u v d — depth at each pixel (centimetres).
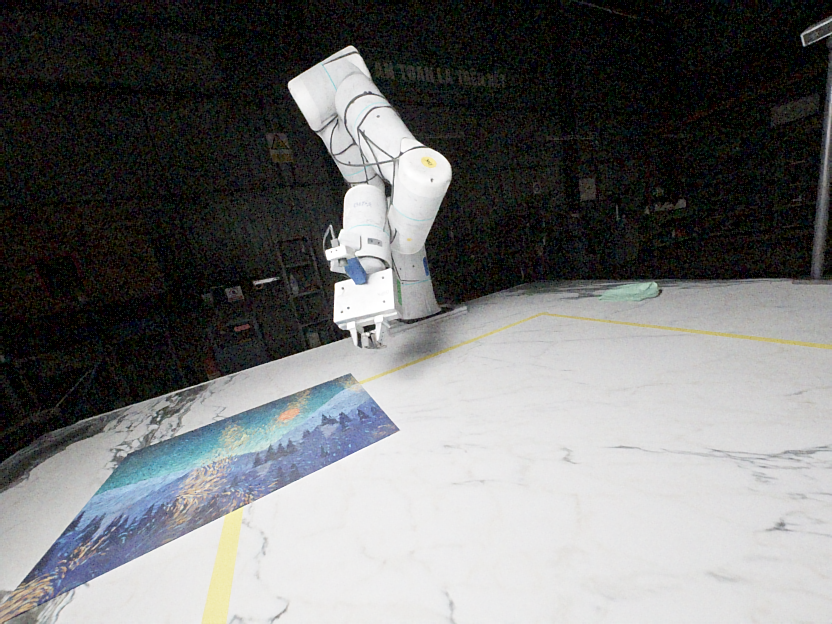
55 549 34.3
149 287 311.2
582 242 537.0
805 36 62.2
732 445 30.0
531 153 553.8
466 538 26.1
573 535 24.5
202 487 40.0
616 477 29.1
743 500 24.6
